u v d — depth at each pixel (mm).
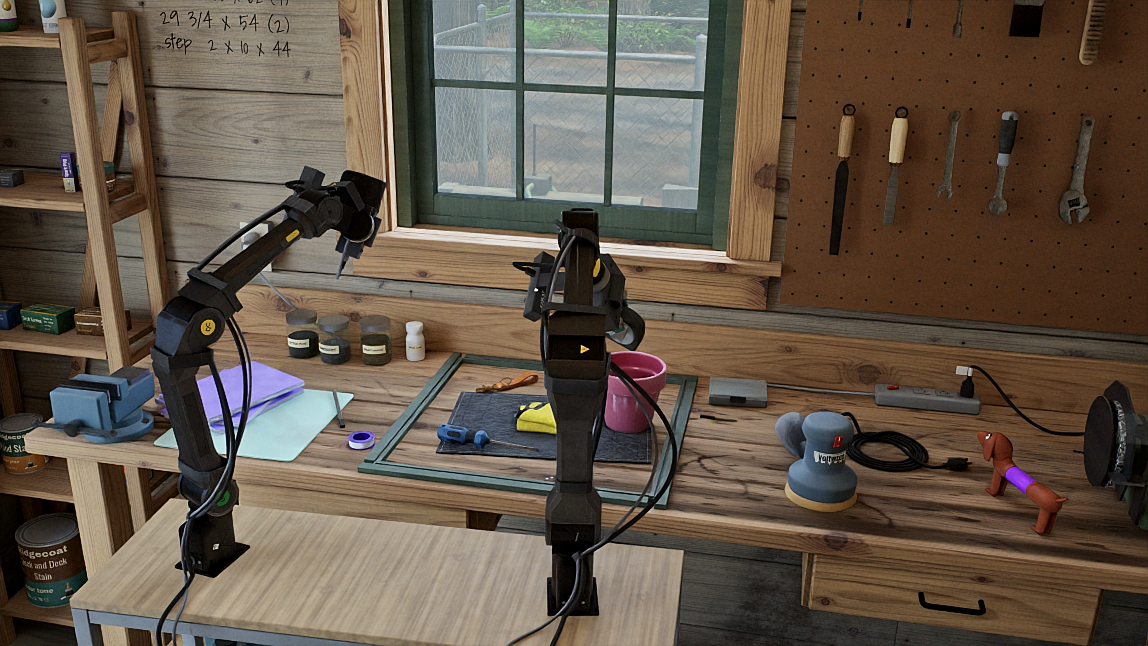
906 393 2191
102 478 2075
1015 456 2005
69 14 2390
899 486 1890
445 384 2273
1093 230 2069
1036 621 1735
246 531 1790
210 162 2445
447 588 1647
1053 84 1992
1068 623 1724
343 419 2090
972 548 1705
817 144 2123
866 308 2218
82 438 2013
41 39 2171
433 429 2073
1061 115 2008
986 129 2046
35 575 2746
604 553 1746
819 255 2200
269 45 2316
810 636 2551
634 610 1602
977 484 1902
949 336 2225
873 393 2224
